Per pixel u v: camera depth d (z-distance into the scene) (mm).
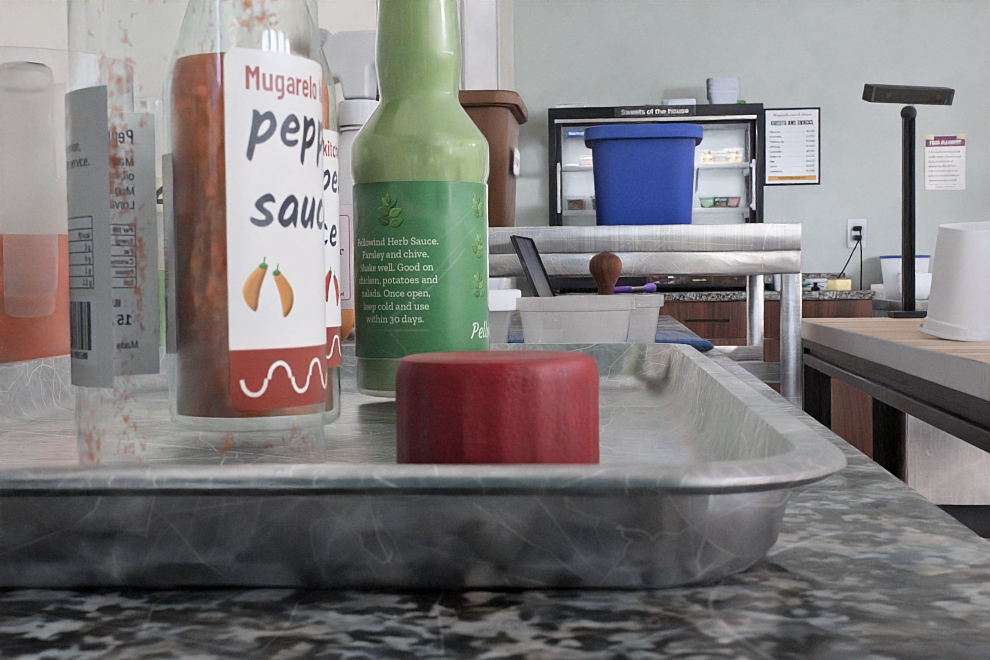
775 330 5020
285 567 181
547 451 197
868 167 5635
